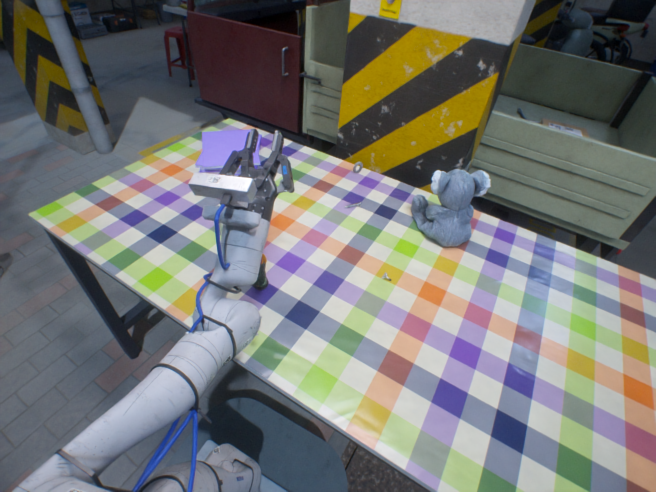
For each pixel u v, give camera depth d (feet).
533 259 3.010
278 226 3.070
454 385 2.120
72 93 7.453
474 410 2.015
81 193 3.201
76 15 15.165
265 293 2.524
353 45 3.354
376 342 2.300
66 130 7.905
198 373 1.420
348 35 3.324
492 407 2.035
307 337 2.288
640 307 2.694
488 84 2.936
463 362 2.238
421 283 2.709
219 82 6.548
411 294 2.621
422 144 3.565
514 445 1.887
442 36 2.912
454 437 1.898
